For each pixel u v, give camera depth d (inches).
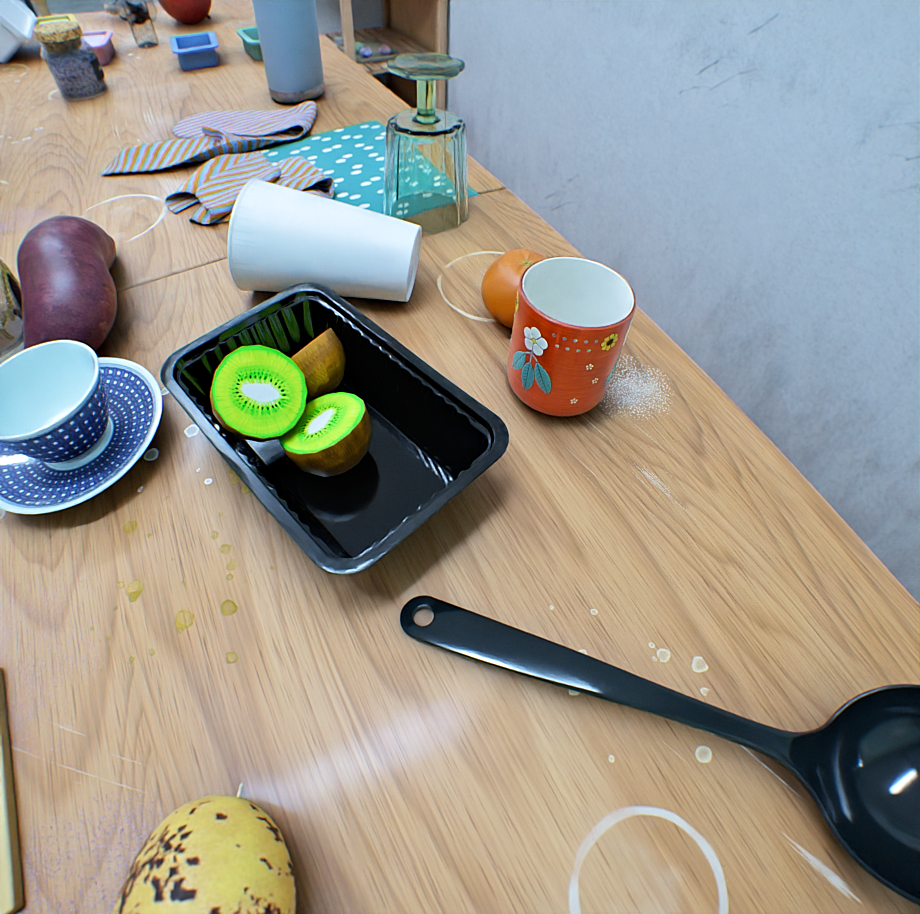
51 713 9.68
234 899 6.44
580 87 59.96
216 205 19.51
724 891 8.54
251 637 10.91
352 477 13.31
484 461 11.45
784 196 43.36
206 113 26.25
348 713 10.16
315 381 13.26
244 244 14.86
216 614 11.14
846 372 44.32
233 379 11.66
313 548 10.11
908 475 42.05
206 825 7.23
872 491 45.76
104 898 8.06
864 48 33.50
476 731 10.09
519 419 14.64
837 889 8.57
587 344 12.07
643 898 8.48
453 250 19.13
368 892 8.41
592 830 9.11
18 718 9.58
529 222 20.52
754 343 52.61
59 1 171.75
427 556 12.21
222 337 13.52
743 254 49.70
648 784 9.59
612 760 9.84
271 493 10.77
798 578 12.21
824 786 9.31
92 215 20.24
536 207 78.20
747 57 41.00
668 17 45.84
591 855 8.87
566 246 19.66
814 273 43.68
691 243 55.09
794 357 48.81
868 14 32.56
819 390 47.53
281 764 9.53
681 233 55.78
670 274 59.66
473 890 8.50
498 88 74.37
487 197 21.53
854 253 39.78
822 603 11.84
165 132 25.03
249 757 9.56
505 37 68.08
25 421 12.56
